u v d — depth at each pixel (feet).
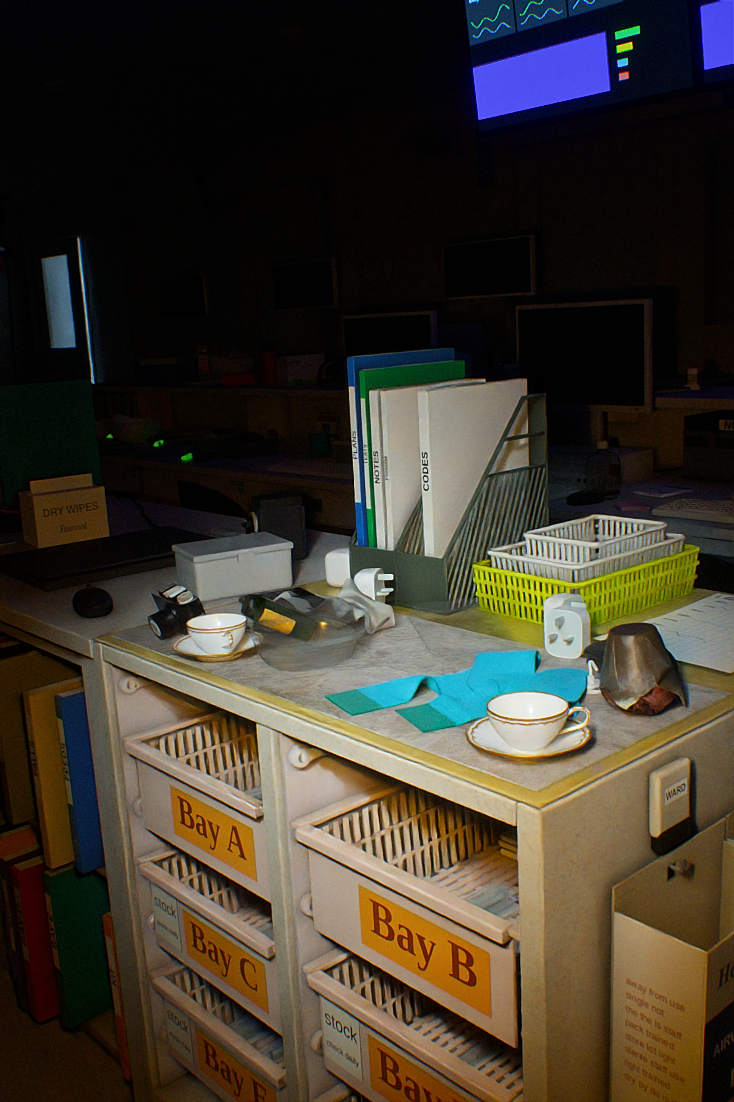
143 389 18.192
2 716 6.568
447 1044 4.603
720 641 4.573
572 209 19.301
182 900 5.068
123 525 8.246
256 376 16.784
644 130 17.887
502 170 19.845
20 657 6.604
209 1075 5.319
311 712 4.068
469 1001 3.710
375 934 4.050
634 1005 3.463
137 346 30.859
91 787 6.019
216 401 18.155
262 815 4.467
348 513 11.971
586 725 3.608
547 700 3.661
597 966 3.504
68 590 6.271
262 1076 4.919
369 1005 4.152
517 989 3.894
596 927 3.470
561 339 10.993
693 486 10.468
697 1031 3.290
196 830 4.943
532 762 3.491
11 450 9.250
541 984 3.327
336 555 5.854
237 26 15.481
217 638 4.677
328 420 15.586
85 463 9.600
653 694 3.729
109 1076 6.576
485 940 3.593
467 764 3.505
